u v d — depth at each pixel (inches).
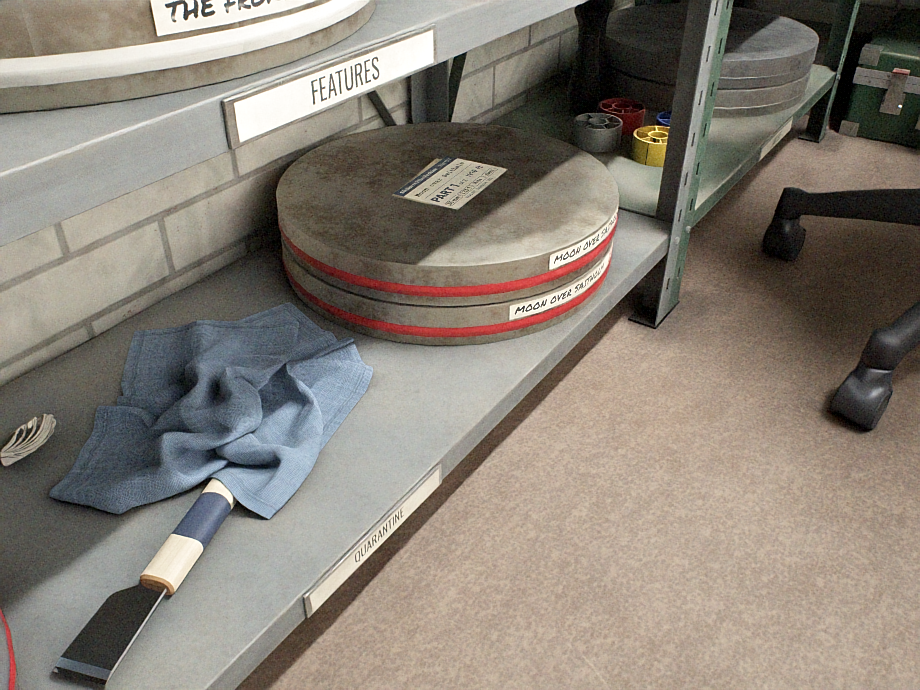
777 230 49.20
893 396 39.75
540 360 32.63
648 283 45.00
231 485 25.82
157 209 35.02
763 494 34.38
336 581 24.58
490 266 31.31
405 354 32.88
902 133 65.29
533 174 37.97
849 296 47.18
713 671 27.68
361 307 33.14
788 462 35.96
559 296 33.75
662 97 55.11
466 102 52.00
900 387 40.33
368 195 36.03
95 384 31.18
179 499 26.37
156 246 35.63
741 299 46.84
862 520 33.23
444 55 20.52
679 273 44.74
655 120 54.47
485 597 30.07
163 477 25.79
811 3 81.46
